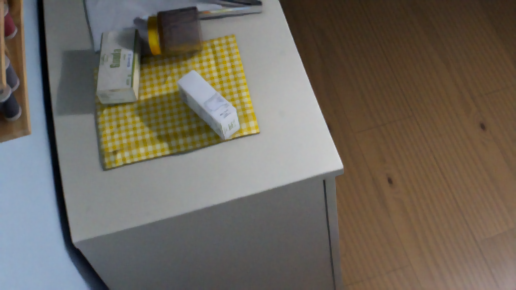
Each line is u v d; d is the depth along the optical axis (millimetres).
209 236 1215
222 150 1192
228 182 1157
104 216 1085
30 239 865
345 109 2303
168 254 1206
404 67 2428
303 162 1198
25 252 820
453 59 2470
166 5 1366
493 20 2594
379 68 2415
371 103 2328
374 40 2483
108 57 1222
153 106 1224
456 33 2540
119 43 1246
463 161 2236
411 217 2101
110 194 1111
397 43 2486
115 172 1137
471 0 2640
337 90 2344
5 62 821
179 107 1230
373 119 2293
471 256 2046
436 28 2544
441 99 2367
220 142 1199
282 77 1297
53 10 1328
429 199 2144
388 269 1994
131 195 1116
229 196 1142
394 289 1959
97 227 1071
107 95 1192
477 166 2230
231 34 1339
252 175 1171
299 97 1275
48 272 900
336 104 2311
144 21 1309
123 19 1333
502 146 2283
